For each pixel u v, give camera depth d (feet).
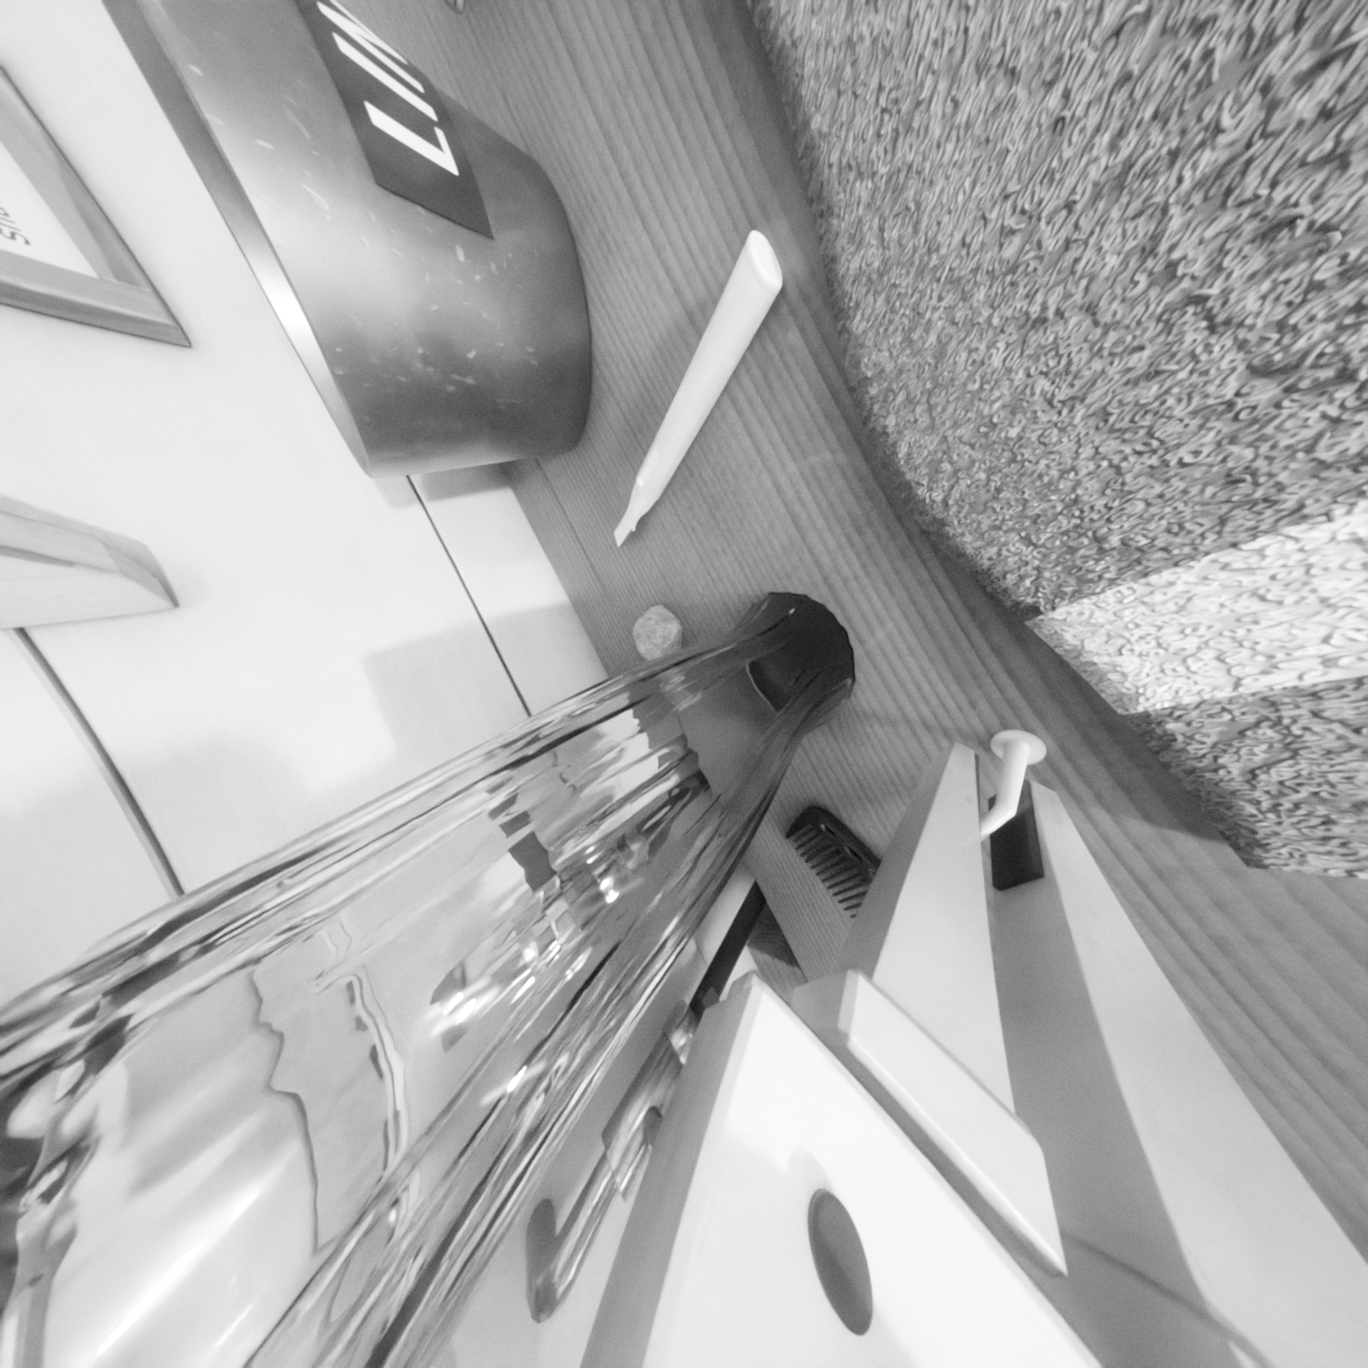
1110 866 0.372
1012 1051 0.257
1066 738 0.355
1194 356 0.248
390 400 0.496
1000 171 0.271
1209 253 0.239
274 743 0.738
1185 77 0.233
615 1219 0.730
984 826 0.325
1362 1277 0.188
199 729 0.703
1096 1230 0.198
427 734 0.862
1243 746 0.283
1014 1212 0.165
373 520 0.953
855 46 0.302
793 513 0.472
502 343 0.547
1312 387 0.234
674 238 0.467
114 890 0.619
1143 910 0.370
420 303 0.469
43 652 0.670
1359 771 0.265
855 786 0.557
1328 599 0.248
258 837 0.693
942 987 0.221
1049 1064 0.236
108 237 0.856
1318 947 0.318
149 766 0.669
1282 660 0.262
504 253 0.519
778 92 0.355
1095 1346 0.187
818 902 0.738
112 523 0.746
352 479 0.960
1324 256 0.225
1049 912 0.275
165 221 0.958
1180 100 0.235
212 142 0.547
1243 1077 0.378
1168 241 0.244
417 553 0.980
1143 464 0.266
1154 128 0.240
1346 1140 0.357
